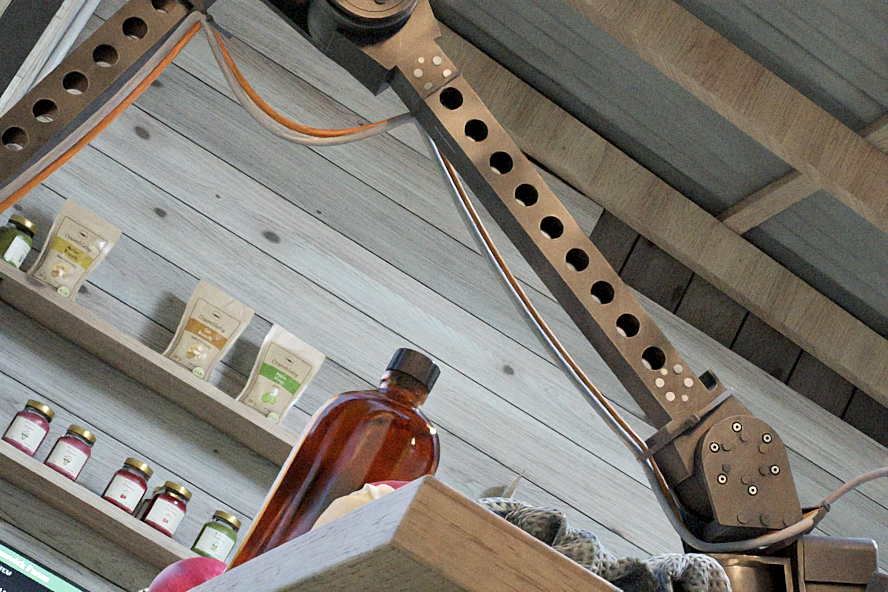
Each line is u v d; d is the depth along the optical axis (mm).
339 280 4513
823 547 1443
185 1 1471
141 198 4425
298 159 4542
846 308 4876
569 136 4690
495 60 4761
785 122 4136
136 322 4368
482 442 4531
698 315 4829
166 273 4408
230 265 4451
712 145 4590
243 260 4461
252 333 4434
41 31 3599
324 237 4523
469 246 4614
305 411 4434
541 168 4792
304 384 4340
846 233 4626
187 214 4447
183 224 4440
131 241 4400
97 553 4250
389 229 4569
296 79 4578
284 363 4325
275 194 4511
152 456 4321
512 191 1480
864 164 4167
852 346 4785
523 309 1516
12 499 4224
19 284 4141
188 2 1471
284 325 4458
